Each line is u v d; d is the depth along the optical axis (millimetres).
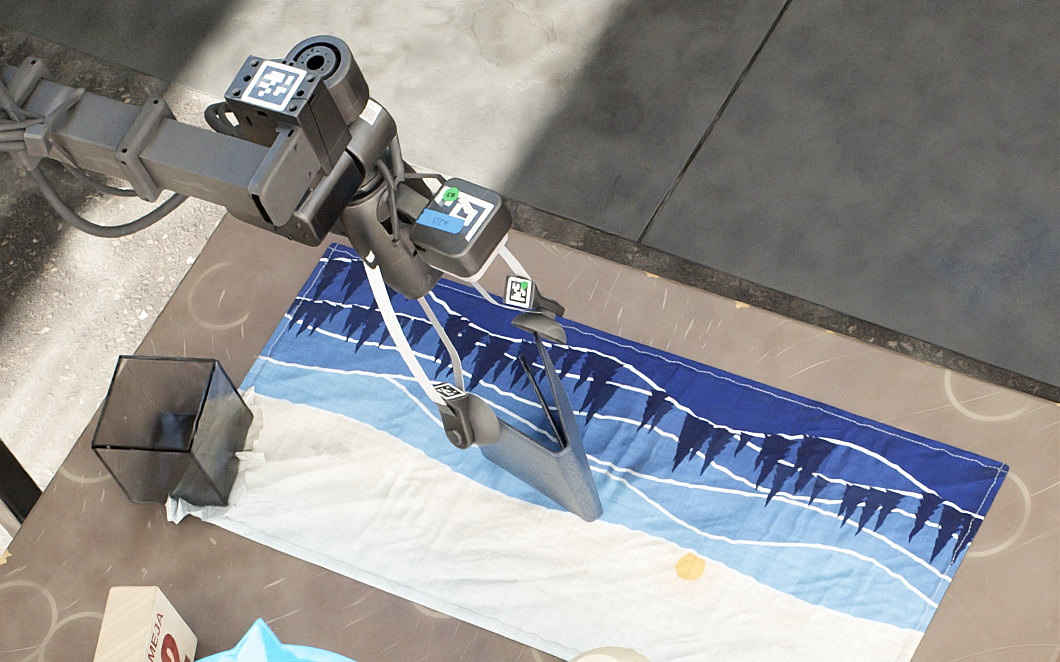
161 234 3271
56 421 3177
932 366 2087
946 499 2031
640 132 3195
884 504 2039
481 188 1884
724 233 3106
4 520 2664
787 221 3097
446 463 2133
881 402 2081
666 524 2068
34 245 3303
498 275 2205
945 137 3105
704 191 3138
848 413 2081
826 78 3176
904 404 2076
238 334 2231
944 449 2050
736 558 2043
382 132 1841
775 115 3167
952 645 1977
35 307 3260
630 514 2079
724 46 3227
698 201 3134
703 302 2154
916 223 3061
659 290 2168
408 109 3279
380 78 3310
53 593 2153
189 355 2231
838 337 2115
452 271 1882
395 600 2088
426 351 2185
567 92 3243
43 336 3238
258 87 1764
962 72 3142
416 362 1976
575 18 3291
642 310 2162
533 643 2045
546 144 3214
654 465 2094
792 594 2021
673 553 2056
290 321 2225
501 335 2177
